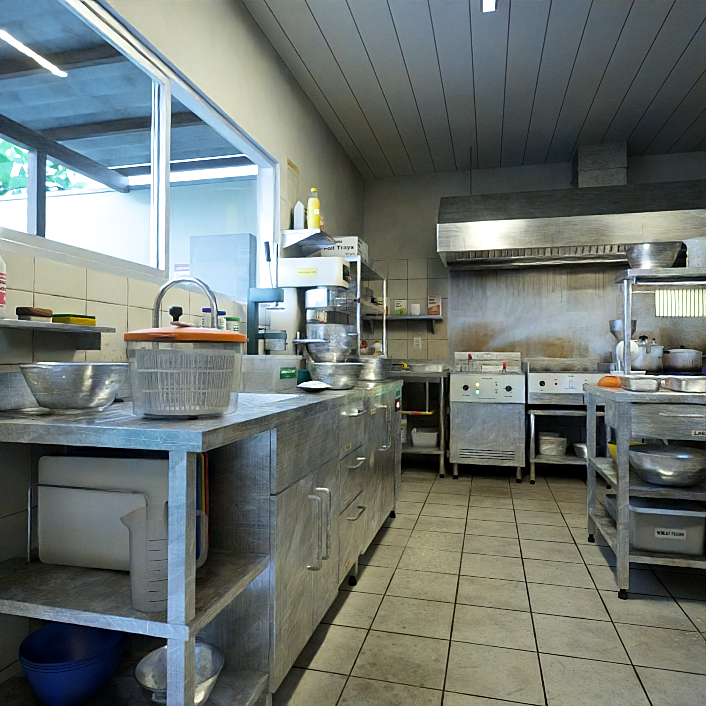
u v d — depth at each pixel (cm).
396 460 323.0
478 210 431.1
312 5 276.2
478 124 416.1
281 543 144.7
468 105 384.7
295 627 155.4
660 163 475.3
